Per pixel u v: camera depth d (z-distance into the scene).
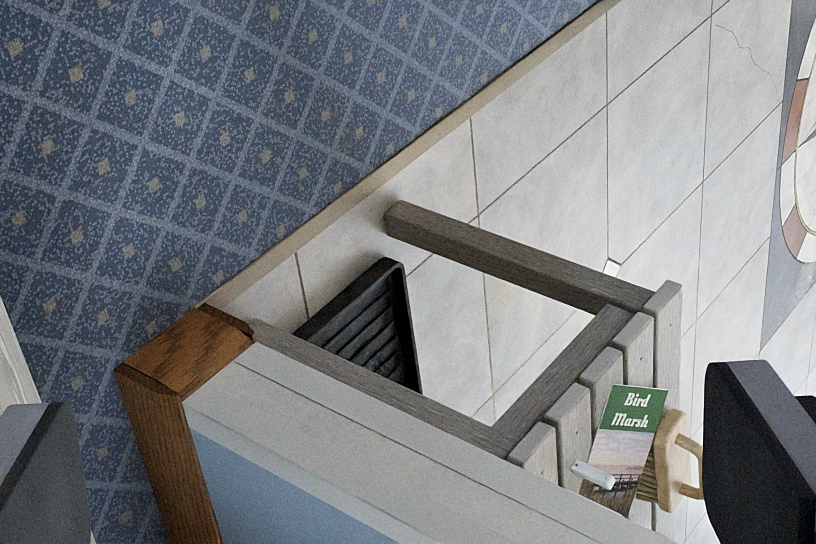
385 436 1.358
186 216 1.488
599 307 1.632
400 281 1.856
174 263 1.498
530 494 1.271
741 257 3.099
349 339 1.830
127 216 1.413
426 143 1.836
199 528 1.573
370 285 1.787
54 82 1.274
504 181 2.057
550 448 1.413
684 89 2.509
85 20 1.280
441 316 2.034
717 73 2.616
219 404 1.422
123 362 1.479
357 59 1.651
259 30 1.487
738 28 2.629
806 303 3.679
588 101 2.201
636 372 1.547
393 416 1.380
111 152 1.364
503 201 2.075
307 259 1.702
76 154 1.326
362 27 1.638
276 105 1.553
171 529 1.632
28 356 1.362
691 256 2.829
